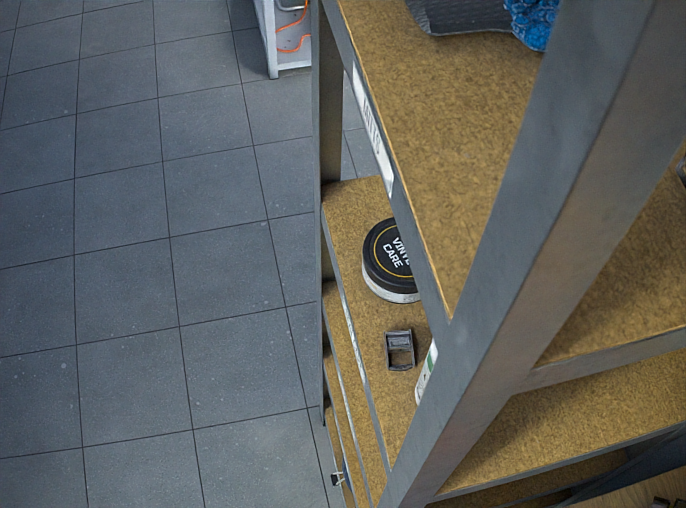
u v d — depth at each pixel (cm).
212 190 203.4
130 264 189.0
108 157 209.9
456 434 41.7
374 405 70.3
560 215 20.1
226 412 166.8
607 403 70.2
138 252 191.2
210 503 154.3
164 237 194.1
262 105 222.6
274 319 181.0
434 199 39.7
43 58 236.0
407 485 56.2
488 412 38.8
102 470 157.3
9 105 222.9
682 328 35.7
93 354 173.9
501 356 30.3
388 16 48.7
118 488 155.1
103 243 192.6
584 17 16.0
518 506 113.5
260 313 181.9
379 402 70.2
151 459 159.5
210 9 250.3
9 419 162.9
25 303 181.3
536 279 23.7
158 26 244.9
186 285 185.9
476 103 44.0
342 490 145.8
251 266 189.6
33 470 156.0
